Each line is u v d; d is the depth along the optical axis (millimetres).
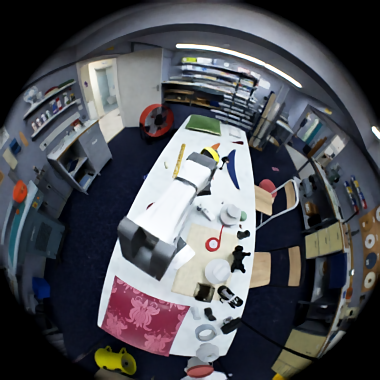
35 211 457
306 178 1810
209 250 569
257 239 1440
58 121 631
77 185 1180
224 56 1815
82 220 1209
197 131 1131
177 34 591
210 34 533
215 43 911
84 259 971
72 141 810
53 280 583
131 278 458
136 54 815
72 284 723
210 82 2880
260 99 2902
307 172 2725
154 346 218
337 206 931
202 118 1112
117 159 1820
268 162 2373
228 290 454
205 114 3205
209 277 458
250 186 845
